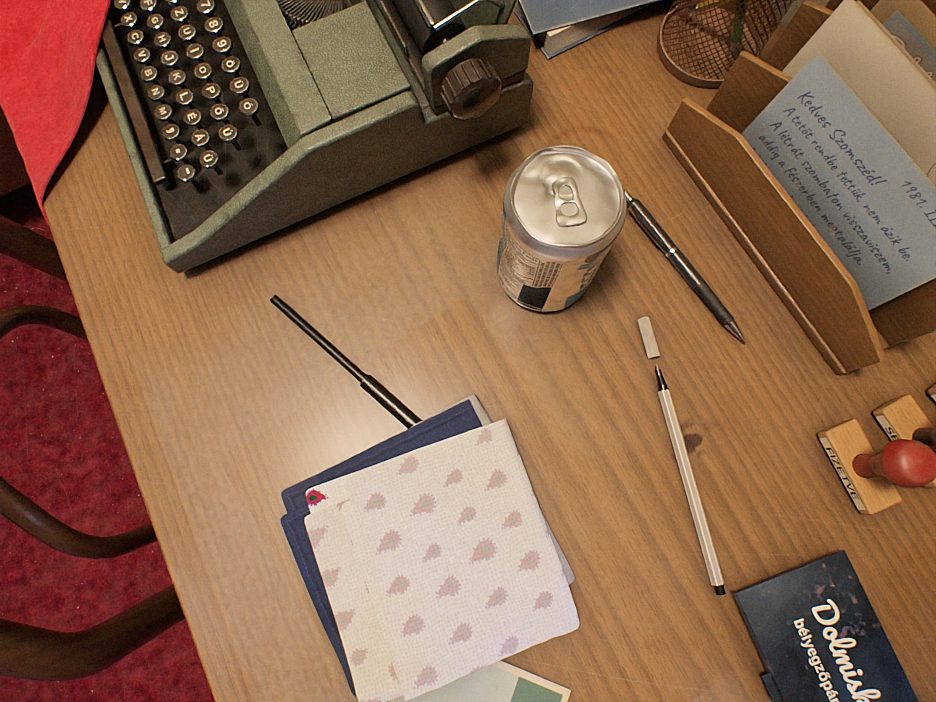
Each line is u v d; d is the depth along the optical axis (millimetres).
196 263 430
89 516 1151
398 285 437
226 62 405
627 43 482
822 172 372
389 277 439
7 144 1068
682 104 418
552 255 324
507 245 369
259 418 417
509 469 384
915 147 345
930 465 326
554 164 335
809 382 407
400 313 432
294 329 432
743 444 398
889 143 331
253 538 396
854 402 402
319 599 381
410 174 460
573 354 419
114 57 457
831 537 381
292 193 403
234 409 419
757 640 356
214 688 374
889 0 352
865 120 337
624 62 478
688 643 369
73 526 1147
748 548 382
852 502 386
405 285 437
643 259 435
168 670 1075
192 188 442
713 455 397
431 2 361
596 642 372
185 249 411
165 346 433
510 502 381
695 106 409
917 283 349
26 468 1180
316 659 376
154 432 417
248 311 437
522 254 342
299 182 395
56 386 1220
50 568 1129
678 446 392
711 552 375
